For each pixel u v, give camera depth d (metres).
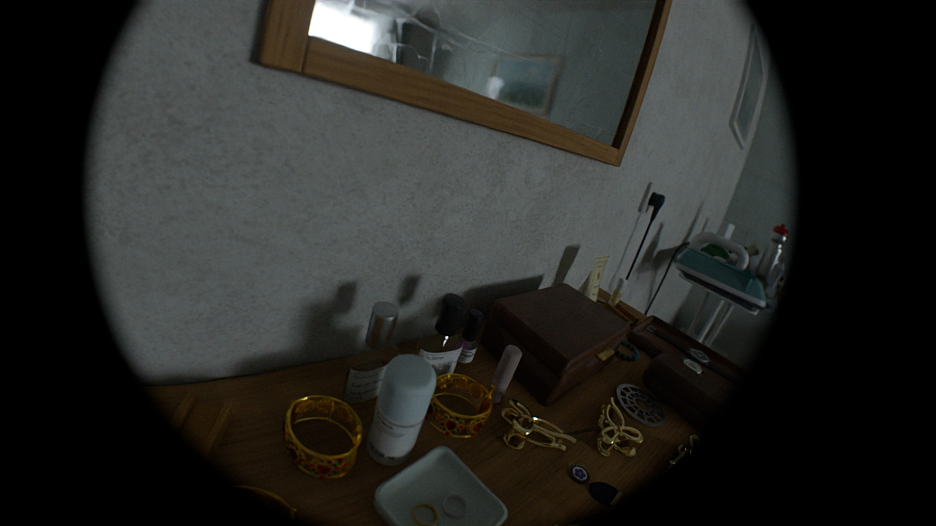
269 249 0.273
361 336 0.374
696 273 0.837
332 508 0.201
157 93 0.189
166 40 0.181
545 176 0.480
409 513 0.211
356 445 0.233
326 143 0.272
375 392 0.310
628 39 0.471
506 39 0.331
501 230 0.463
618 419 0.363
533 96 0.386
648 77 0.531
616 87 0.494
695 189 1.109
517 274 0.532
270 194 0.259
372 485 0.230
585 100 0.454
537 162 0.456
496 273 0.494
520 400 0.365
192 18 0.186
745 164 1.841
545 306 0.457
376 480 0.235
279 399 0.282
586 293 0.578
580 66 0.421
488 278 0.486
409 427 0.239
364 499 0.216
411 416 0.236
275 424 0.256
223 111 0.218
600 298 0.709
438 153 0.346
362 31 0.245
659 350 0.509
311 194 0.280
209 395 0.258
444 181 0.365
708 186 1.253
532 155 0.444
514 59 0.347
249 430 0.241
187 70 0.195
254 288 0.277
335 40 0.236
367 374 0.293
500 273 0.501
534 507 0.237
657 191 0.793
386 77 0.260
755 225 1.770
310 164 0.270
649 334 0.588
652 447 0.321
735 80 1.043
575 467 0.284
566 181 0.521
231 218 0.246
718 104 0.964
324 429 0.267
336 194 0.294
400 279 0.379
